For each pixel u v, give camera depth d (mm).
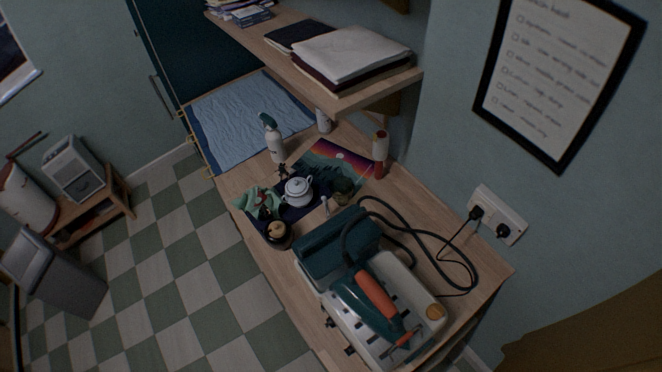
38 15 1055
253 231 992
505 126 560
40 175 1655
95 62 1539
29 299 1613
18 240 1091
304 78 717
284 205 1047
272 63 789
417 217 974
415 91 782
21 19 979
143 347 1470
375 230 750
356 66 627
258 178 1145
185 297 1708
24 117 1341
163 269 1845
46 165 1415
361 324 647
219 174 1170
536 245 630
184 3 1196
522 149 557
